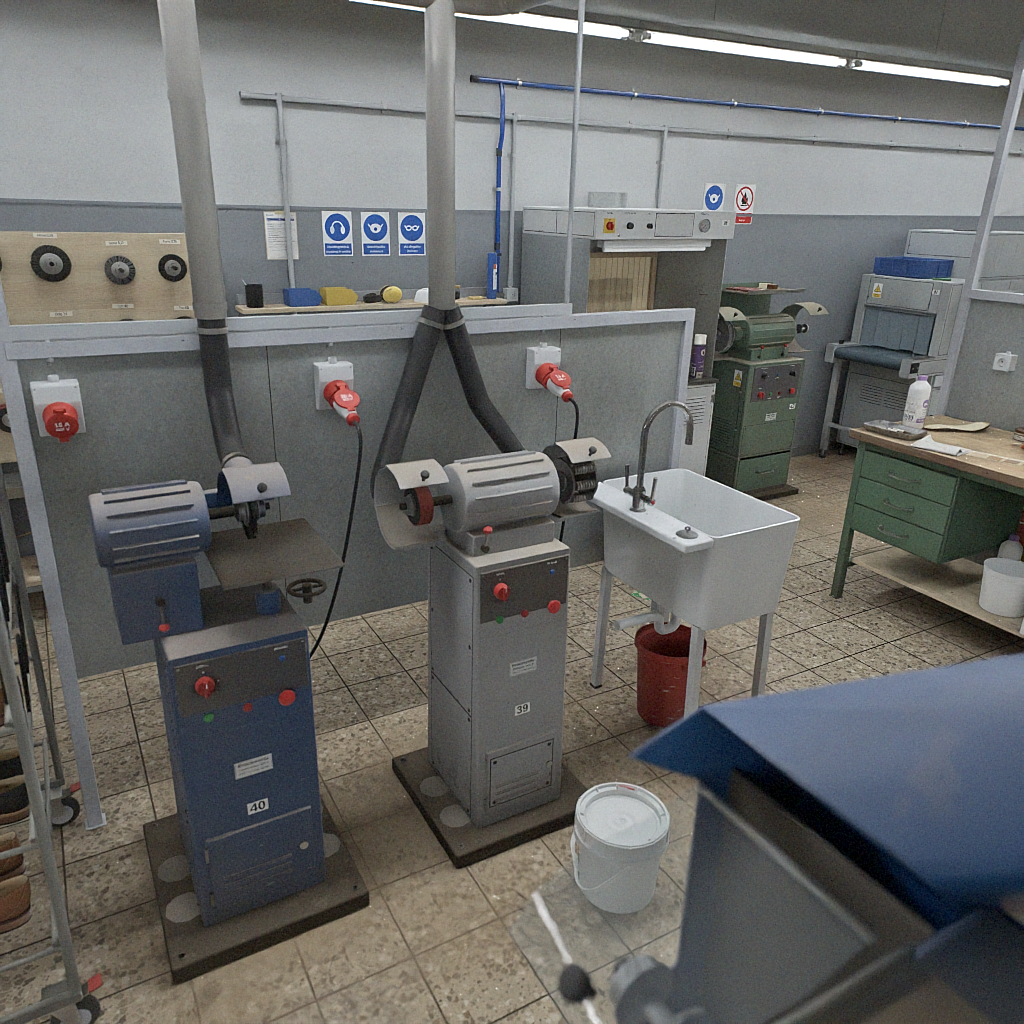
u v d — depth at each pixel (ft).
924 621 12.659
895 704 2.007
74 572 7.363
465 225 14.479
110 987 6.583
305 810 7.029
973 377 12.993
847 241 19.210
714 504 9.881
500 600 7.320
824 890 1.965
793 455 20.679
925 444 11.496
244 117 12.253
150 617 6.265
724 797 2.469
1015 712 1.838
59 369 6.790
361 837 8.123
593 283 15.639
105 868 7.706
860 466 12.521
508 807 8.160
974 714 1.881
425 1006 6.473
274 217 12.889
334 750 9.371
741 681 10.931
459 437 8.846
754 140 16.961
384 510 7.403
